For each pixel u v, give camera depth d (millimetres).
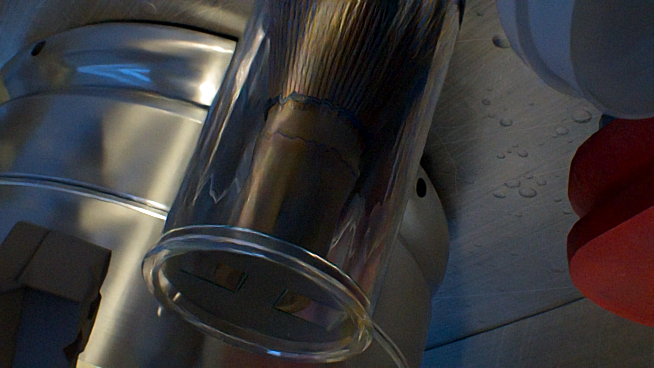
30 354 116
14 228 121
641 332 371
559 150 335
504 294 436
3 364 115
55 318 113
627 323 381
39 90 332
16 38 368
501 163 351
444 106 332
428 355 507
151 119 296
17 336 115
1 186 289
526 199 366
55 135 295
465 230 398
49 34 359
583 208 280
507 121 329
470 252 412
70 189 281
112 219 275
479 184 366
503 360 445
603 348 386
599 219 249
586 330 403
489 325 468
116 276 264
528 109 321
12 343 114
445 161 360
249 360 267
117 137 292
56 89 317
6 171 291
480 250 408
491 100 322
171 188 283
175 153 290
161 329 259
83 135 293
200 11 324
